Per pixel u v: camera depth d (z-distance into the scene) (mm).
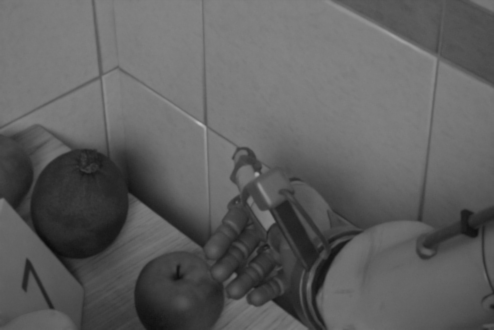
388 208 991
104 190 973
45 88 1160
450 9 840
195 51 1099
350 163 1002
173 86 1154
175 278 930
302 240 679
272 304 987
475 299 575
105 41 1187
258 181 641
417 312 599
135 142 1258
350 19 922
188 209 1238
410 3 867
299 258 686
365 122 964
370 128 962
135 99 1218
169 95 1166
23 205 1080
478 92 855
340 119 986
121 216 995
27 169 1044
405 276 606
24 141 1149
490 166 880
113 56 1204
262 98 1054
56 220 975
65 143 1214
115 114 1246
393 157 957
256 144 1093
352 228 704
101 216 976
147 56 1164
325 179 1038
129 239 1046
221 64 1077
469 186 906
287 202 661
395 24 888
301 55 986
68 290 969
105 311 983
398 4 876
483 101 856
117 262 1025
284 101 1032
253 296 807
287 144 1057
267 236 761
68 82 1177
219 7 1041
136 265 1022
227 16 1038
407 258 610
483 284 568
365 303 623
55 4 1119
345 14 924
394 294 609
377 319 616
